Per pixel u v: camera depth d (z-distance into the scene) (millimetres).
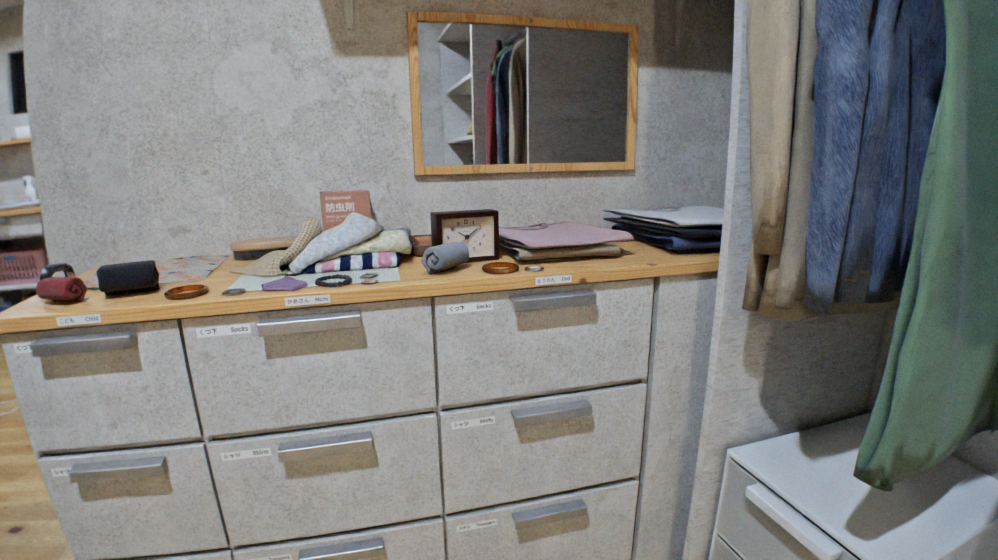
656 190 1422
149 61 1025
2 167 3088
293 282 843
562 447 1023
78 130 1017
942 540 667
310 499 907
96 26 975
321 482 904
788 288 769
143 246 1115
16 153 3097
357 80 1151
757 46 715
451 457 961
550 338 954
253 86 1096
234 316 795
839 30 561
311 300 806
